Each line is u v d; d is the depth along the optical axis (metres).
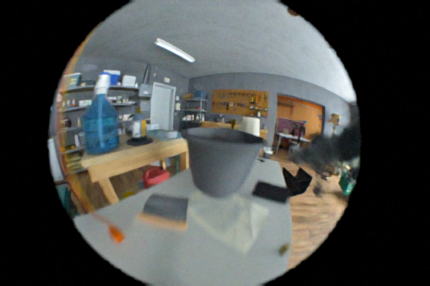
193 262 0.092
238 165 0.271
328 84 0.728
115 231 0.090
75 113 0.660
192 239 0.166
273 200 0.292
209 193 0.332
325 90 1.009
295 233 0.359
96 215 0.096
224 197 0.350
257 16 0.375
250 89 2.493
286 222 0.169
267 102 2.287
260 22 0.477
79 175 0.638
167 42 1.222
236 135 0.538
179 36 1.083
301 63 0.911
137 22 0.405
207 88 3.229
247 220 0.229
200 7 0.391
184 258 0.101
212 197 0.349
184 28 0.866
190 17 0.603
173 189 0.372
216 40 1.215
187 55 1.802
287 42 0.617
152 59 1.810
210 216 0.256
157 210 0.239
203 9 0.434
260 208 0.272
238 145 0.231
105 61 0.890
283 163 2.297
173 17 0.553
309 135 3.226
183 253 0.117
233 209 0.285
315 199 0.674
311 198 0.750
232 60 1.920
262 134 2.037
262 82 2.247
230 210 0.281
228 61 2.007
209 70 2.724
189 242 0.155
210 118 3.213
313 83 1.256
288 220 0.174
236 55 1.653
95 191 0.646
